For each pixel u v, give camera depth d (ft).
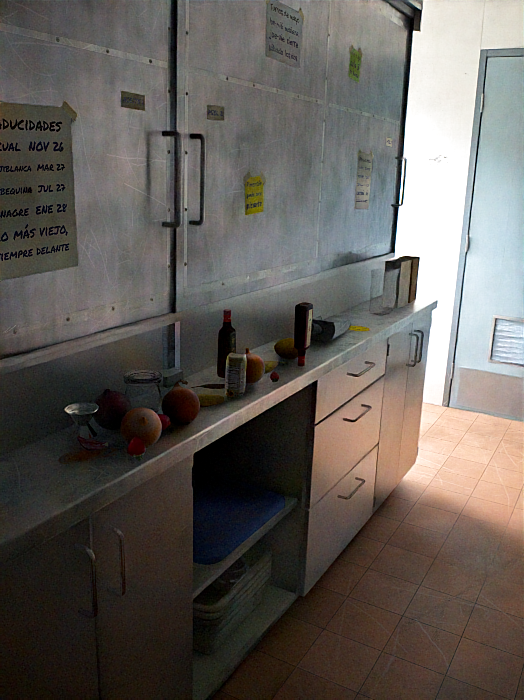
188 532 4.624
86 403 4.353
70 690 3.755
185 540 4.606
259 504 6.191
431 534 8.812
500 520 9.224
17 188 3.697
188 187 5.044
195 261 5.287
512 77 11.727
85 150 4.104
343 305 8.426
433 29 12.209
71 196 4.064
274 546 6.843
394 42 8.420
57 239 4.023
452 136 12.474
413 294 9.275
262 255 6.227
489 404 13.249
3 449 3.966
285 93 6.102
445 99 12.386
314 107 6.666
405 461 9.629
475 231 12.656
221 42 5.100
